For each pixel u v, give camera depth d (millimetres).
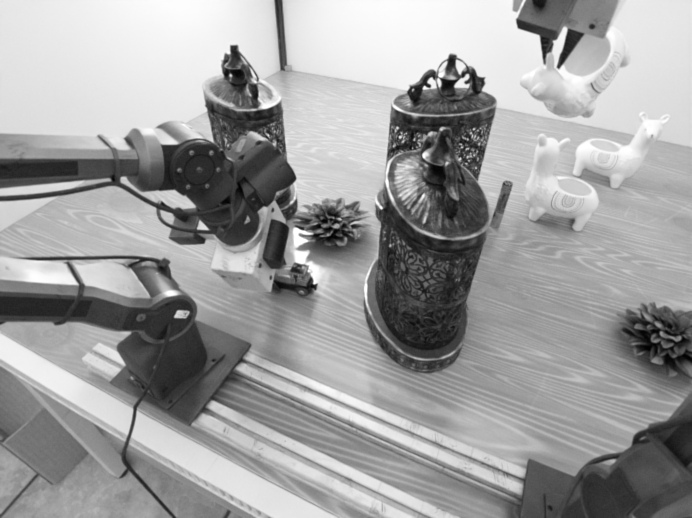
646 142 855
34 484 1221
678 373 574
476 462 457
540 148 755
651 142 853
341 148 1047
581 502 331
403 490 457
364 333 619
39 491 1207
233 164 407
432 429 510
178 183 372
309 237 740
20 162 285
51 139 311
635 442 289
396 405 534
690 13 942
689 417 229
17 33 705
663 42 998
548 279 711
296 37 1399
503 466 449
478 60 1208
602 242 790
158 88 1023
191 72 1106
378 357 588
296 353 590
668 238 804
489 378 565
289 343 602
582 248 775
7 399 1419
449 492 456
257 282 517
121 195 875
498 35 1146
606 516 299
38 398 924
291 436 500
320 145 1057
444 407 533
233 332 615
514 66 1177
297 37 1398
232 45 675
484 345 606
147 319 408
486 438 503
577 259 752
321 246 764
